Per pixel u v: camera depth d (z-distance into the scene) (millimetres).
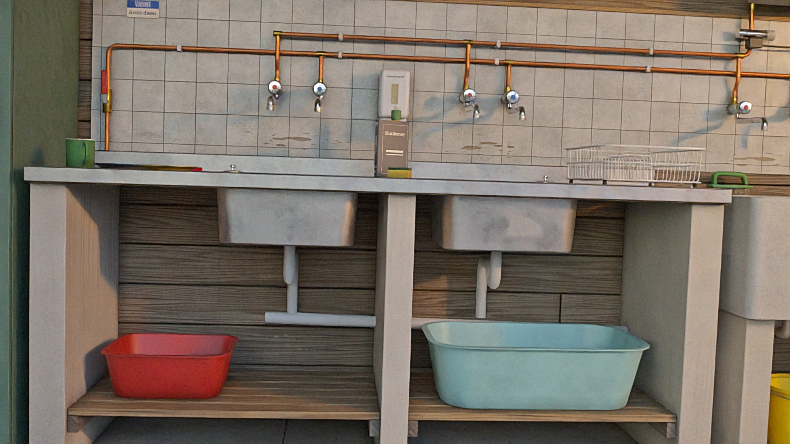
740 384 2428
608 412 2435
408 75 2746
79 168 2196
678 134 2919
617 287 2947
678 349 2435
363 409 2385
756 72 2904
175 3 2762
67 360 2287
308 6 2796
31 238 2237
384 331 2326
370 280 2879
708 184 2891
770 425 2604
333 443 2634
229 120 2799
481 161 2872
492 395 2413
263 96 2802
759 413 2424
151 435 2647
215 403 2407
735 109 2856
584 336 2795
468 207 2358
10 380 2247
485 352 2379
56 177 2192
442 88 2847
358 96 2827
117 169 2205
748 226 2355
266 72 2798
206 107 2790
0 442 2243
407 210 2309
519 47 2858
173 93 2779
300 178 2241
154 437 2628
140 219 2806
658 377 2578
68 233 2266
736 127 2934
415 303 2894
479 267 2814
